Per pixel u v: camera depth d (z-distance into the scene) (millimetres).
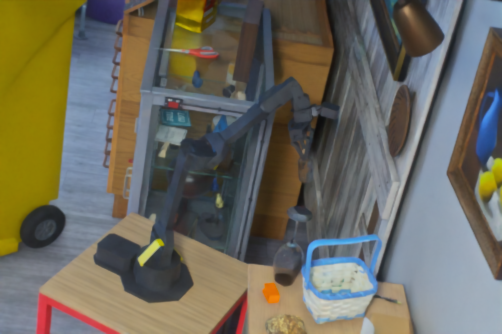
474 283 2099
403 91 2700
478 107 2188
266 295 2439
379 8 3180
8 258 3724
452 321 2212
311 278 2446
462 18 2475
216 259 2758
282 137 3849
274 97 2435
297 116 2467
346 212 3390
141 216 2876
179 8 3133
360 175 3240
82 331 3445
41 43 3294
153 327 2462
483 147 2120
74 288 2539
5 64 3238
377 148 2931
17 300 3527
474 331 2058
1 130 3399
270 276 2528
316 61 3657
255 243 4098
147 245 2624
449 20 2429
